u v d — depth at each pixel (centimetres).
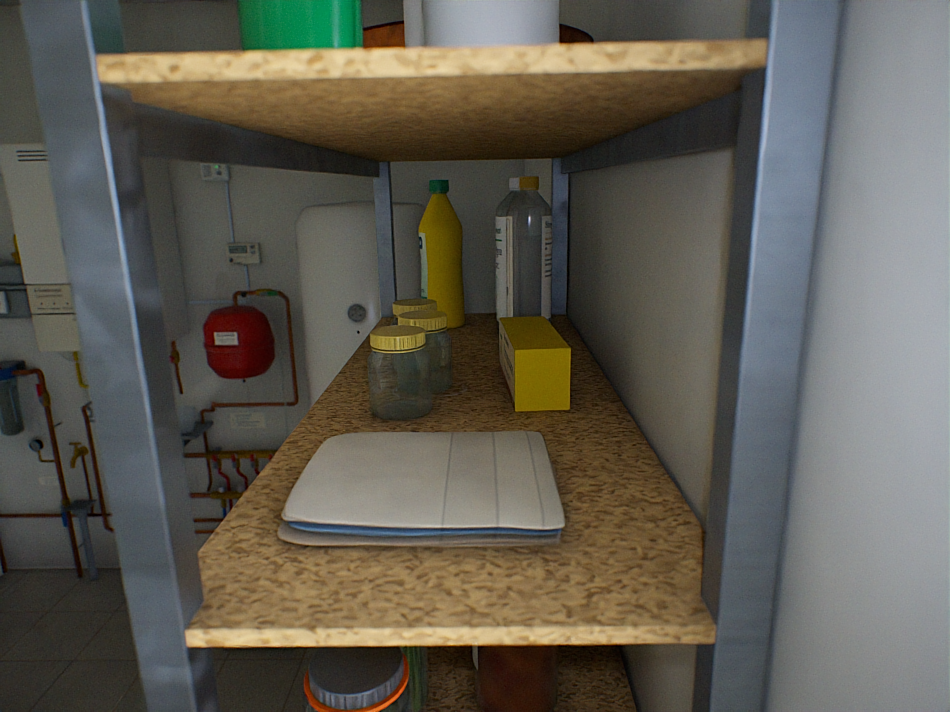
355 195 268.4
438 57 30.4
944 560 24.0
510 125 56.8
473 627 38.5
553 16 50.4
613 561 44.9
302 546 47.6
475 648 70.8
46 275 243.4
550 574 43.6
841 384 30.8
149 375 35.1
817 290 32.9
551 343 75.9
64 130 31.3
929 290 24.6
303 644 38.9
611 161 75.2
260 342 260.5
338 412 76.1
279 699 231.5
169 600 38.0
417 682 71.5
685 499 55.4
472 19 48.1
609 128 61.8
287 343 285.0
